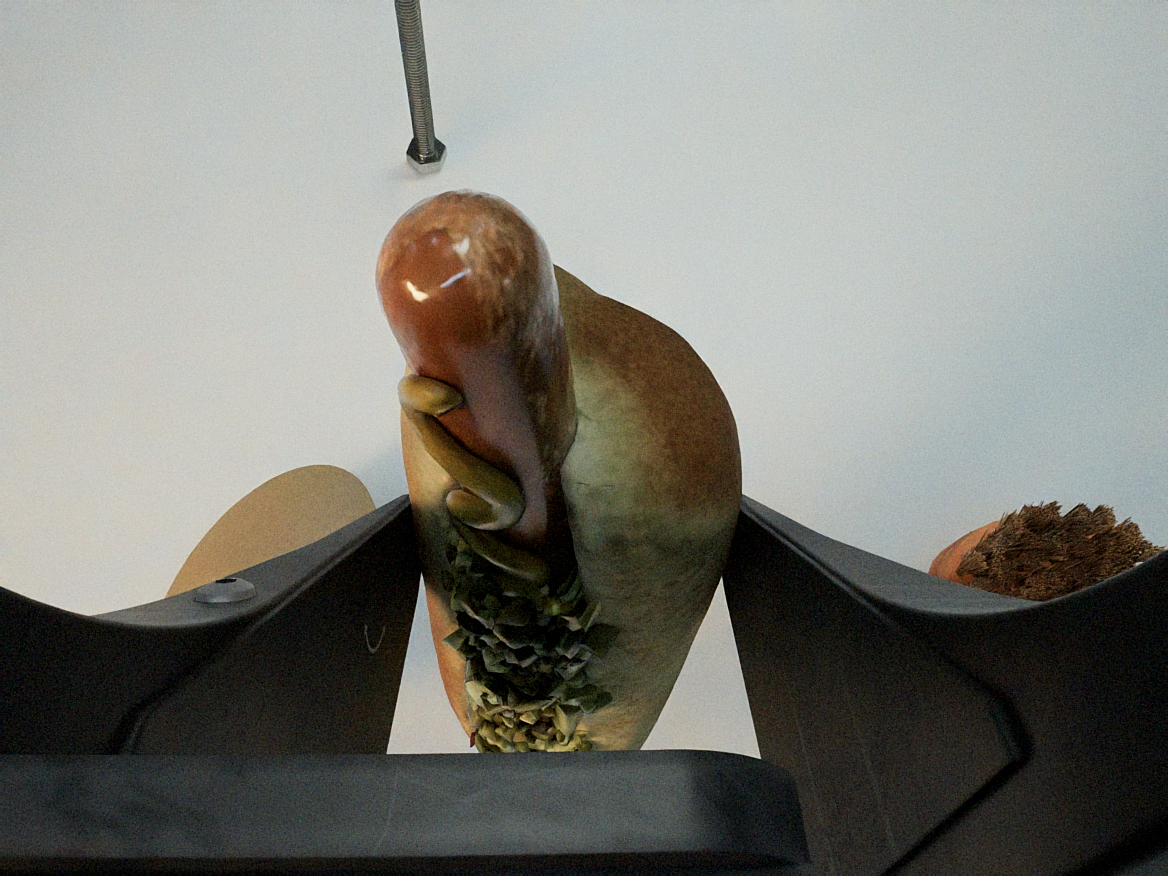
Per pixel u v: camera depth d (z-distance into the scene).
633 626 0.123
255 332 0.343
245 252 0.358
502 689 0.139
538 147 0.396
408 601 0.136
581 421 0.098
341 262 0.360
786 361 0.362
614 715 0.157
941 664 0.065
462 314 0.069
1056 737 0.052
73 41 0.397
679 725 0.297
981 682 0.061
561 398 0.087
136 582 0.298
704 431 0.103
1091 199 0.419
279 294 0.351
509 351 0.074
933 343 0.373
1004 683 0.058
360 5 0.423
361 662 0.109
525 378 0.078
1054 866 0.053
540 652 0.127
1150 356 0.383
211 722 0.066
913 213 0.403
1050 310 0.387
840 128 0.421
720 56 0.433
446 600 0.138
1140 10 0.486
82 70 0.390
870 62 0.442
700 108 0.417
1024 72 0.452
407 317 0.070
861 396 0.358
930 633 0.069
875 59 0.444
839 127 0.421
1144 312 0.393
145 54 0.397
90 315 0.339
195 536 0.307
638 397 0.102
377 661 0.118
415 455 0.113
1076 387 0.371
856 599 0.083
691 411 0.103
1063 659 0.051
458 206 0.070
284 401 0.332
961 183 0.414
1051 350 0.378
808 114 0.422
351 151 0.385
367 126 0.392
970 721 0.061
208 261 0.354
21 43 0.393
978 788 0.060
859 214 0.399
